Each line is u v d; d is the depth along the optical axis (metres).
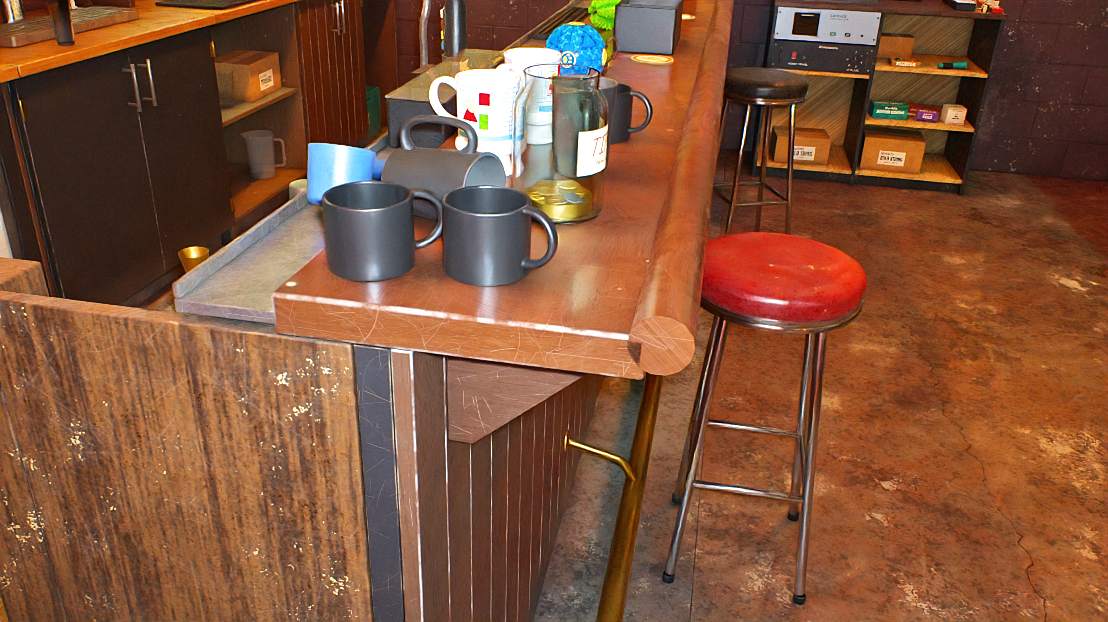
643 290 0.852
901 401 2.751
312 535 0.967
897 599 1.990
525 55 1.341
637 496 1.985
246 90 3.803
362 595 0.992
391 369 0.857
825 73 4.476
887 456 2.485
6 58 2.459
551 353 0.811
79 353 0.920
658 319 0.776
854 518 2.238
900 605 1.974
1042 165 4.936
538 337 0.807
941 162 4.856
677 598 1.970
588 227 1.026
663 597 1.971
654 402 2.341
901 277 3.617
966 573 2.073
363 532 0.951
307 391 0.884
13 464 1.010
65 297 2.703
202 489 0.970
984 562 2.109
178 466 0.962
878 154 4.647
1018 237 4.076
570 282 0.887
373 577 0.977
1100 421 2.686
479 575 1.263
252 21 4.004
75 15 2.988
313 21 4.103
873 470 2.424
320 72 4.235
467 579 1.190
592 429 2.556
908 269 3.694
